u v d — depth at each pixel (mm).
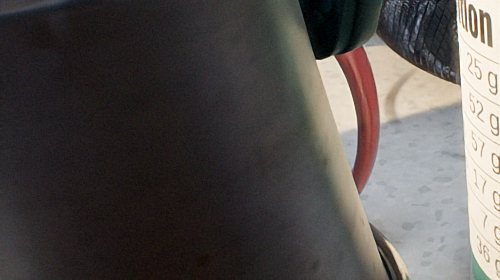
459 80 319
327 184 115
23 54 84
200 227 97
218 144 97
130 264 94
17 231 91
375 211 267
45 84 85
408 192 275
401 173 286
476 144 195
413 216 262
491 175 192
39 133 87
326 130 118
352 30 130
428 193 273
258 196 102
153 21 89
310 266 110
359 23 129
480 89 185
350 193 125
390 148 302
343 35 129
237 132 98
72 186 89
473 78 187
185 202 95
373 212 266
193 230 97
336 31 127
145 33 88
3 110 86
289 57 107
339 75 364
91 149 89
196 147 95
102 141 89
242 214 100
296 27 111
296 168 108
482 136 191
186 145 94
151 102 90
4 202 89
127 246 93
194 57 93
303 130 110
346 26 128
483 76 182
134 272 94
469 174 207
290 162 106
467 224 255
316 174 112
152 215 94
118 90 88
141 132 91
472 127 195
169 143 93
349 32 129
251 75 99
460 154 294
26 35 83
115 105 88
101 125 89
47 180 89
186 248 97
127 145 90
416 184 279
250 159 100
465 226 255
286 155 106
